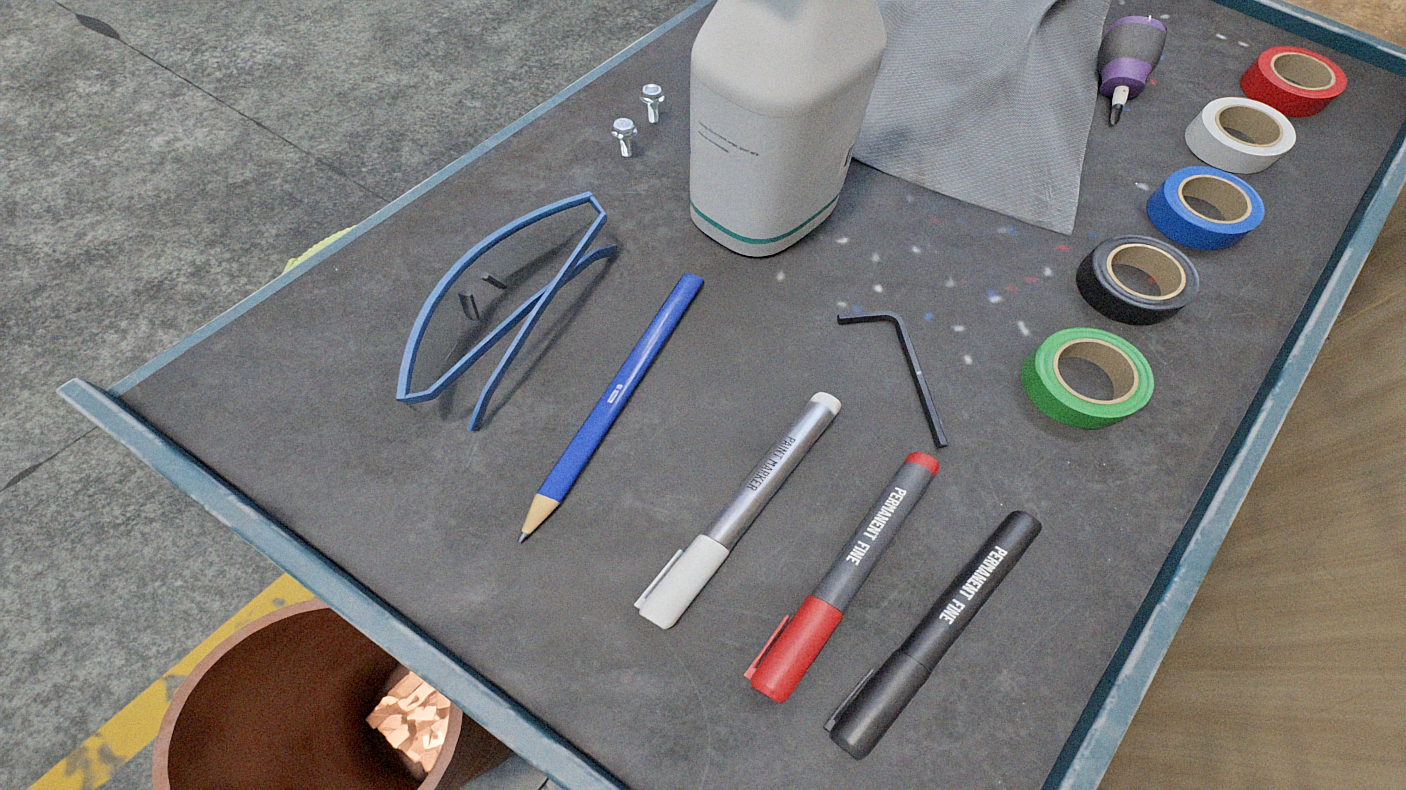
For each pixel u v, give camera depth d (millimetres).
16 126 1595
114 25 1766
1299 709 304
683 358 370
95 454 1254
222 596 1156
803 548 326
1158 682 408
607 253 386
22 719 1059
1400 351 437
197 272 1443
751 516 320
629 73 469
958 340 385
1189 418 371
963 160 448
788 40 276
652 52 480
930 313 393
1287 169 464
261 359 355
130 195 1524
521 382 358
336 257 387
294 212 1529
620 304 383
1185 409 374
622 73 469
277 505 321
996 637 313
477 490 330
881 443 354
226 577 1171
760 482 325
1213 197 441
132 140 1596
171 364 351
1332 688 297
